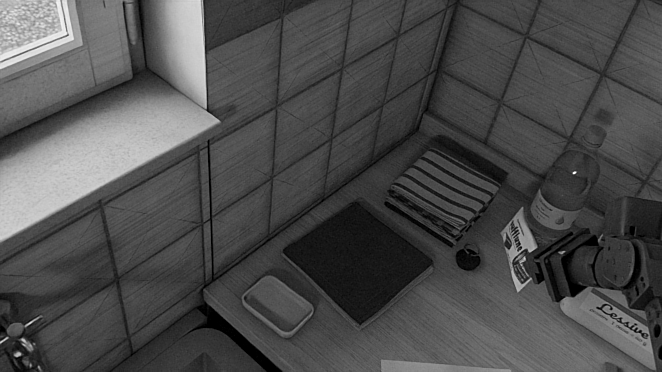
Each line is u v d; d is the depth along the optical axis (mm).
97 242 816
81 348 918
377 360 1023
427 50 1251
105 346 963
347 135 1188
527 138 1278
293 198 1163
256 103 910
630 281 762
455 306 1113
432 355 1041
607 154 1178
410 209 1227
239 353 1051
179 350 1044
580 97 1158
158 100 838
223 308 1064
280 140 1016
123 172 741
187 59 807
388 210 1257
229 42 797
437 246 1205
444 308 1108
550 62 1163
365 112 1193
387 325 1071
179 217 922
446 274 1160
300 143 1071
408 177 1241
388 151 1383
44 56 741
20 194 701
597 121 1159
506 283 1161
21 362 680
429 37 1226
